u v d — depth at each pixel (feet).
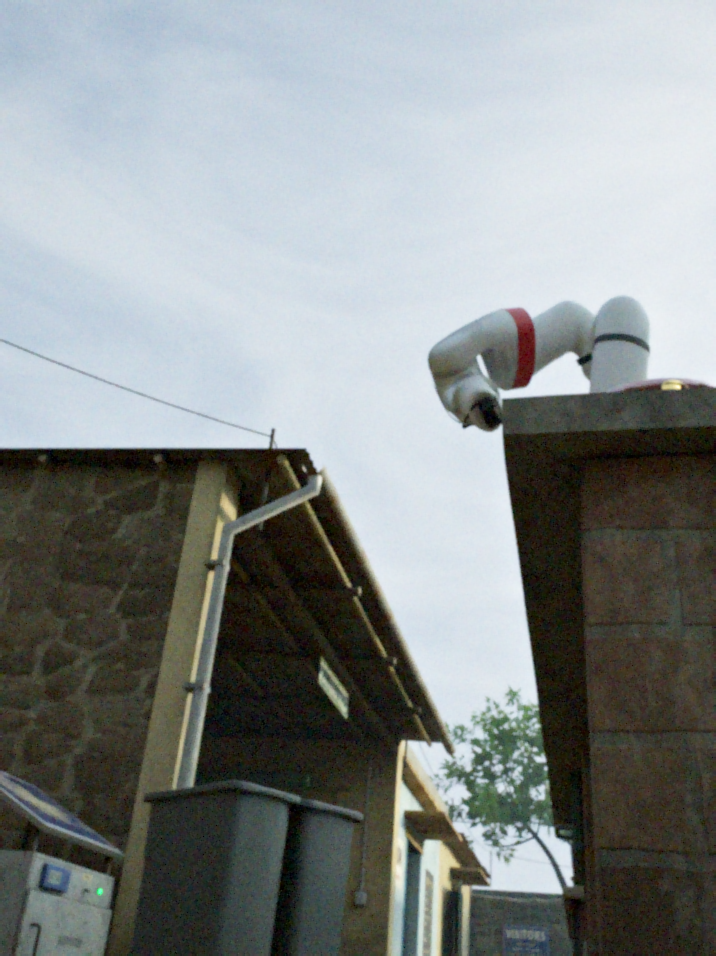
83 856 13.153
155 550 15.462
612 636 2.483
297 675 26.436
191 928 8.779
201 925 8.709
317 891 9.471
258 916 8.893
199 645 14.518
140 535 15.683
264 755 31.607
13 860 10.598
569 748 5.652
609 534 2.630
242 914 8.775
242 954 8.656
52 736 14.196
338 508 16.279
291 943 9.145
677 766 2.290
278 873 9.216
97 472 16.565
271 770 31.302
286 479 16.355
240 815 9.083
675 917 2.130
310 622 21.112
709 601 2.478
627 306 4.563
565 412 2.716
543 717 5.154
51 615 15.245
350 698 27.841
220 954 8.518
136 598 15.062
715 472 2.660
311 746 31.440
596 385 4.359
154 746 13.717
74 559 15.693
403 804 34.451
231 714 31.263
